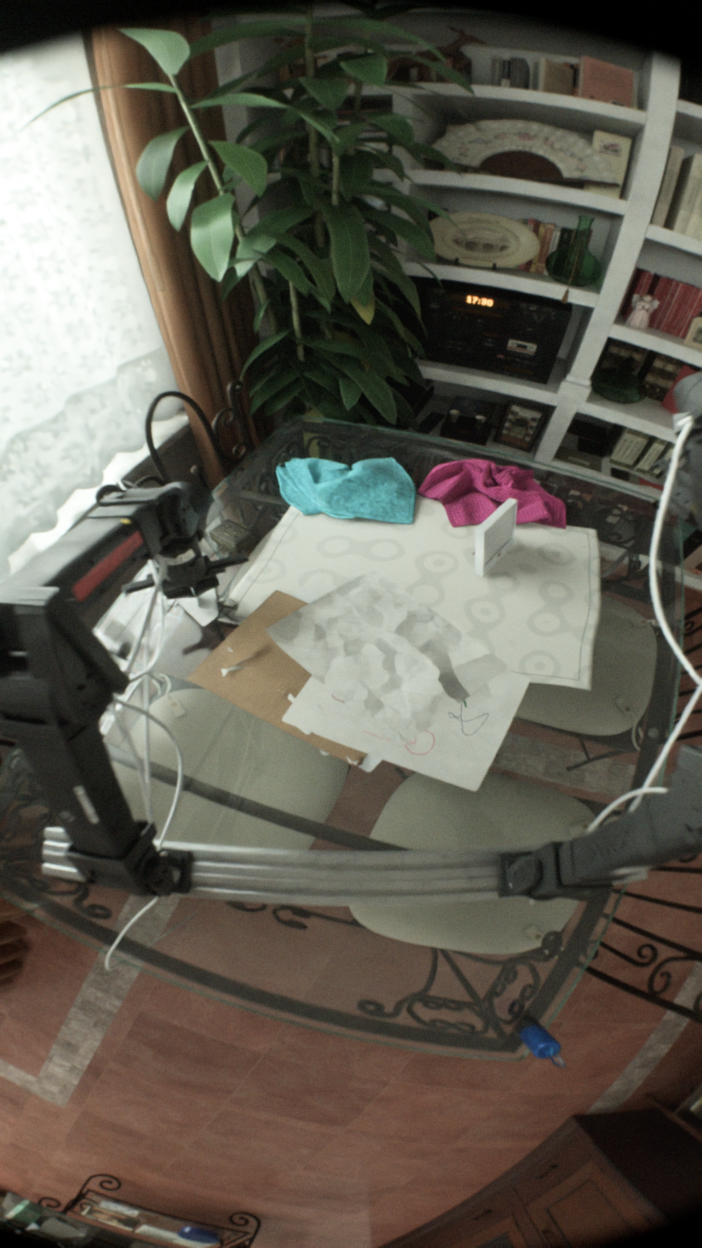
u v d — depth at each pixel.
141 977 0.953
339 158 0.326
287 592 0.715
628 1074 0.646
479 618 0.684
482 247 0.678
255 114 0.309
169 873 0.409
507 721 0.603
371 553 0.749
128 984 0.936
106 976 0.946
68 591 0.276
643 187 0.314
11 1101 0.546
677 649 0.303
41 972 0.929
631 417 0.959
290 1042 0.845
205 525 0.509
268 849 0.520
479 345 0.955
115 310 0.631
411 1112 0.661
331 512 0.782
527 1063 0.749
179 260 0.547
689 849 0.221
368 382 0.879
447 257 0.723
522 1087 0.687
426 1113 0.653
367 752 0.585
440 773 0.572
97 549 0.307
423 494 0.810
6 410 0.588
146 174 0.259
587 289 0.689
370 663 0.646
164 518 0.408
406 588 0.714
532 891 0.369
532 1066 0.738
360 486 0.756
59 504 0.828
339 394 0.940
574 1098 0.619
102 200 0.388
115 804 0.340
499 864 0.470
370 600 0.700
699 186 0.249
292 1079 0.760
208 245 0.413
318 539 0.767
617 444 1.176
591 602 0.694
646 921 0.984
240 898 0.462
